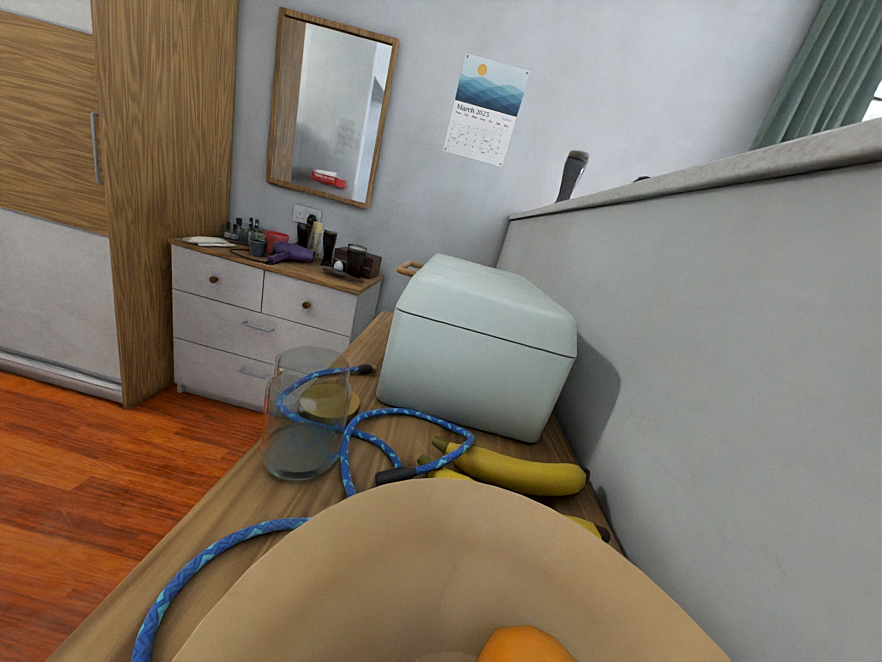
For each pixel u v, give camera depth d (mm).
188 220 1450
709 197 307
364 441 324
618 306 414
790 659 163
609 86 1386
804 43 1237
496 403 377
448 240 1648
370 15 1376
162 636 158
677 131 1417
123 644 152
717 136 1411
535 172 1516
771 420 202
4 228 1225
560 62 1373
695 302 289
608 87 1387
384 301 1781
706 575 215
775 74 1325
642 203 423
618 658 171
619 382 368
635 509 293
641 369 337
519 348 353
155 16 1090
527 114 1444
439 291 349
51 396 1361
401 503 197
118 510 1017
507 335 350
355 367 441
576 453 418
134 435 1290
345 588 169
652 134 1429
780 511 184
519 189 1545
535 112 1439
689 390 270
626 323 386
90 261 1239
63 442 1182
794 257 215
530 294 434
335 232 1519
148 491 1097
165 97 1199
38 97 1063
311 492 254
